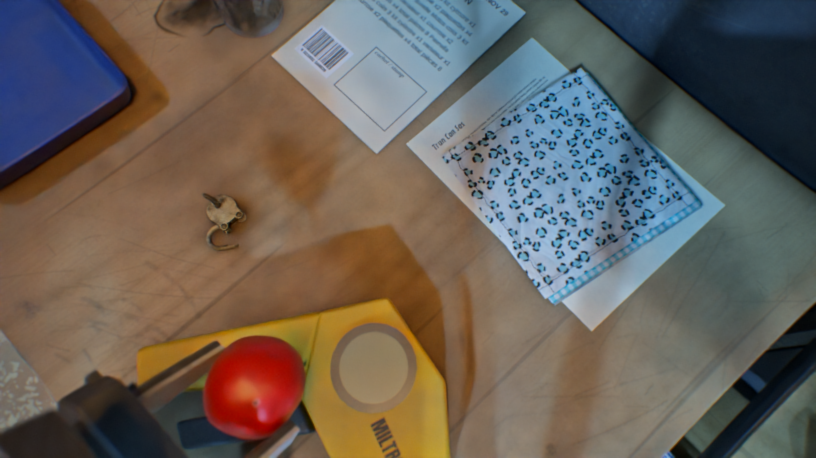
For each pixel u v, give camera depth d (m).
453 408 0.491
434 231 0.535
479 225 0.536
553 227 0.530
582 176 0.544
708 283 0.518
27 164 0.541
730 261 0.523
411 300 0.517
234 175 0.553
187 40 0.594
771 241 0.528
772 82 0.500
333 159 0.556
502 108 0.568
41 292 0.525
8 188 0.552
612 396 0.492
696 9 0.506
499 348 0.504
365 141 0.559
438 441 0.445
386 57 0.584
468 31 0.590
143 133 0.566
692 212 0.534
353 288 0.521
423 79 0.576
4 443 0.221
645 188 0.539
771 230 0.530
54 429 0.232
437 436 0.446
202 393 0.498
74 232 0.540
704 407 0.490
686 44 0.538
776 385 0.555
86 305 0.521
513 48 0.587
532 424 0.487
